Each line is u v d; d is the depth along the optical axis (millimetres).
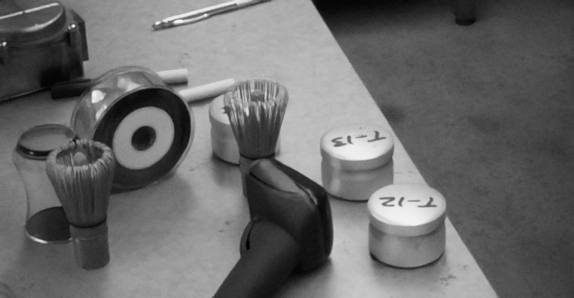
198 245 1426
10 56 1632
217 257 1410
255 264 1322
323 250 1375
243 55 1720
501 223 2991
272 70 1690
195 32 1769
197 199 1489
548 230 2966
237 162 1532
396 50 3571
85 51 1689
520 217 3005
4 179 1529
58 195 1369
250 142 1460
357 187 1466
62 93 1650
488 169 3148
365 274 1381
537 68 3480
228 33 1764
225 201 1484
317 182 1506
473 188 3093
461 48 3568
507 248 2923
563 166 3148
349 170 1461
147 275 1391
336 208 1468
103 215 1381
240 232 1441
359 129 1492
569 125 3276
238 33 1763
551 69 3474
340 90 1650
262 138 1482
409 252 1375
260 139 1446
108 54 1733
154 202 1487
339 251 1411
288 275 1345
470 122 3300
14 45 1620
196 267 1399
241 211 1469
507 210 3026
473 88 3417
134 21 1796
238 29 1771
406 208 1379
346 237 1429
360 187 1466
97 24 1793
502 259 2895
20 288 1382
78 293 1373
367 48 3583
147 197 1494
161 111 1483
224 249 1420
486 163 3166
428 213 1372
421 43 3594
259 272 1316
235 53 1725
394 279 1374
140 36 1765
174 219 1462
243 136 1481
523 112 3326
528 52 3542
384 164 1471
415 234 1366
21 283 1388
